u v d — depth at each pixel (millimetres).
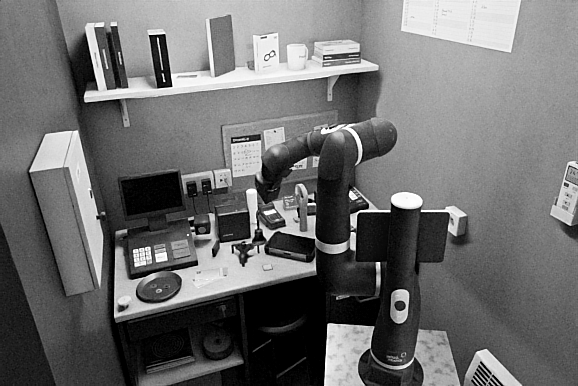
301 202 2012
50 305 913
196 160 2176
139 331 1697
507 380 1510
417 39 1760
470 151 1572
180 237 1966
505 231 1475
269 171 1578
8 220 750
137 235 1969
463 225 1652
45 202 947
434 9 1631
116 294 1741
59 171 931
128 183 1917
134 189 1927
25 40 1097
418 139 1861
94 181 1880
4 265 741
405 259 1247
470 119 1547
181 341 2042
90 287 1058
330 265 1345
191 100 2053
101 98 1687
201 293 1729
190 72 1991
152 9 1856
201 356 1997
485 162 1511
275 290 2195
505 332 1554
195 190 2157
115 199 2127
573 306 1276
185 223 2047
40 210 958
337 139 1190
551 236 1306
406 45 1836
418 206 1184
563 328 1321
